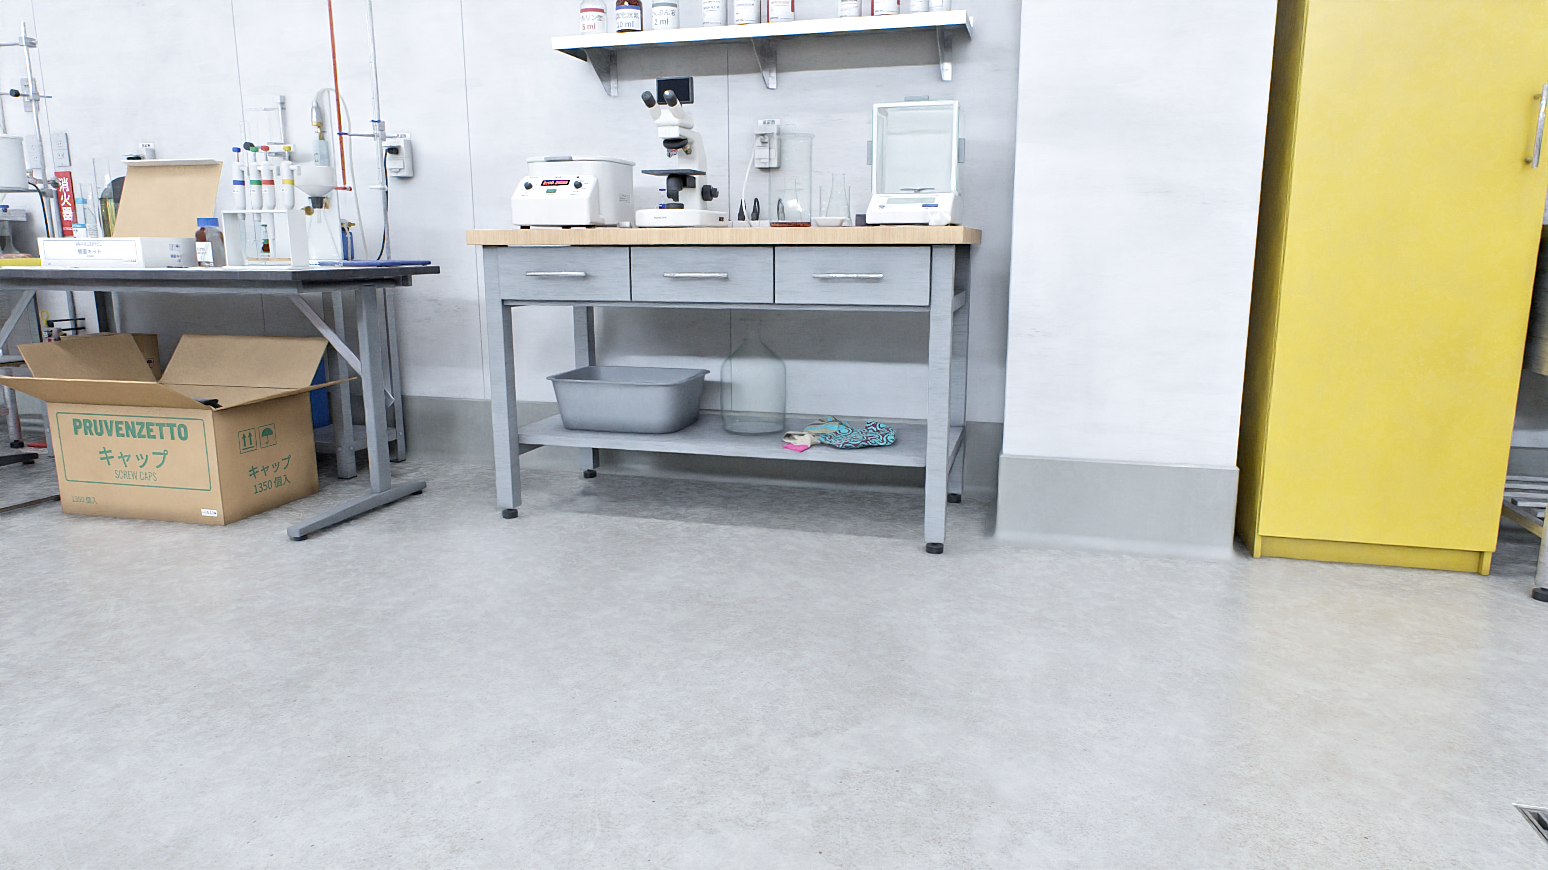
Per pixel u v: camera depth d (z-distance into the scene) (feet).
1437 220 7.143
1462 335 7.234
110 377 9.911
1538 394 8.478
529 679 5.779
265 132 9.662
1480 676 5.791
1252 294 8.538
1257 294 8.333
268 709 5.413
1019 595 7.143
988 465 9.878
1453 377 7.300
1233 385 7.733
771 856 4.103
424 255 11.248
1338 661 6.003
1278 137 7.842
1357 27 7.060
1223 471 7.846
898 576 7.557
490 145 10.767
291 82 11.311
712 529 8.815
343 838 4.234
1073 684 5.698
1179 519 8.007
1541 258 7.117
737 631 6.490
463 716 5.327
